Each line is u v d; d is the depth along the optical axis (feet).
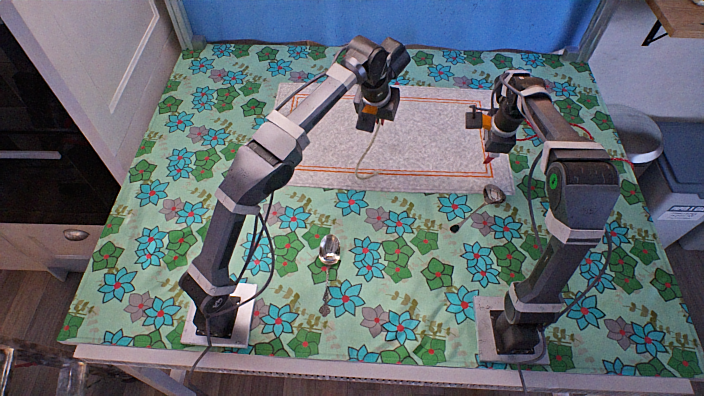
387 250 3.376
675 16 4.138
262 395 5.380
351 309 3.107
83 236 5.004
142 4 4.322
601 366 2.854
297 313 3.095
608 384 2.797
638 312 3.061
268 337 2.998
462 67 4.625
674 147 5.494
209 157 3.941
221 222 2.406
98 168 3.992
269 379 5.489
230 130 4.132
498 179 3.742
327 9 4.495
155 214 3.593
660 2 4.279
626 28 4.859
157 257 3.363
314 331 3.019
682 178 5.206
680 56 5.130
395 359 2.903
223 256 2.513
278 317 3.079
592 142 2.111
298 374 2.915
